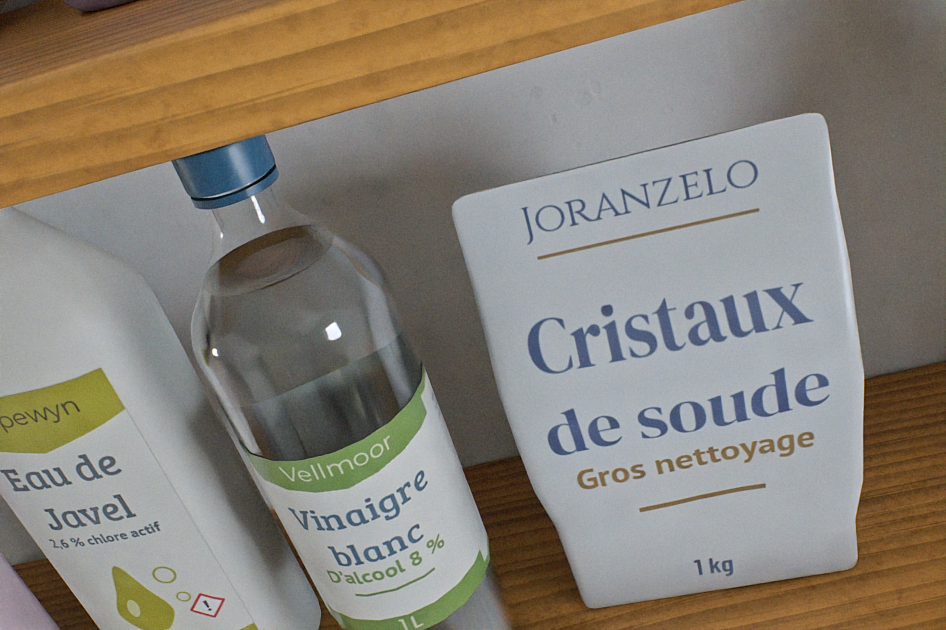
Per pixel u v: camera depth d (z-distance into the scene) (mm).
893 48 430
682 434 373
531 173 463
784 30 426
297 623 448
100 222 476
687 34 427
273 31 199
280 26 199
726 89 441
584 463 384
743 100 443
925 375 512
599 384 365
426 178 464
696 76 437
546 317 366
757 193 344
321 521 353
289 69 204
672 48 430
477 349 518
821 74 437
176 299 500
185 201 470
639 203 350
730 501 396
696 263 354
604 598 429
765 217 346
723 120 449
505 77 437
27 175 217
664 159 342
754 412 365
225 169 302
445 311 505
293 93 207
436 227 478
